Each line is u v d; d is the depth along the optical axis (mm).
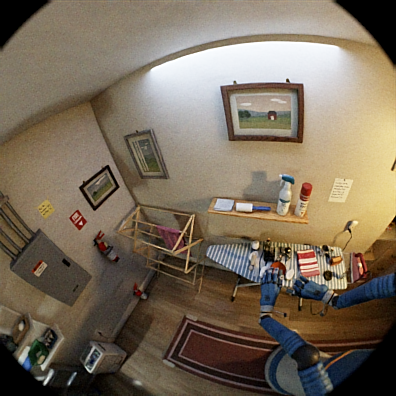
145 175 1247
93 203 1145
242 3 165
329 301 440
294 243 1063
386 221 498
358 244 738
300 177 727
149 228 1756
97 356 719
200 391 653
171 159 1037
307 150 618
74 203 979
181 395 625
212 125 768
